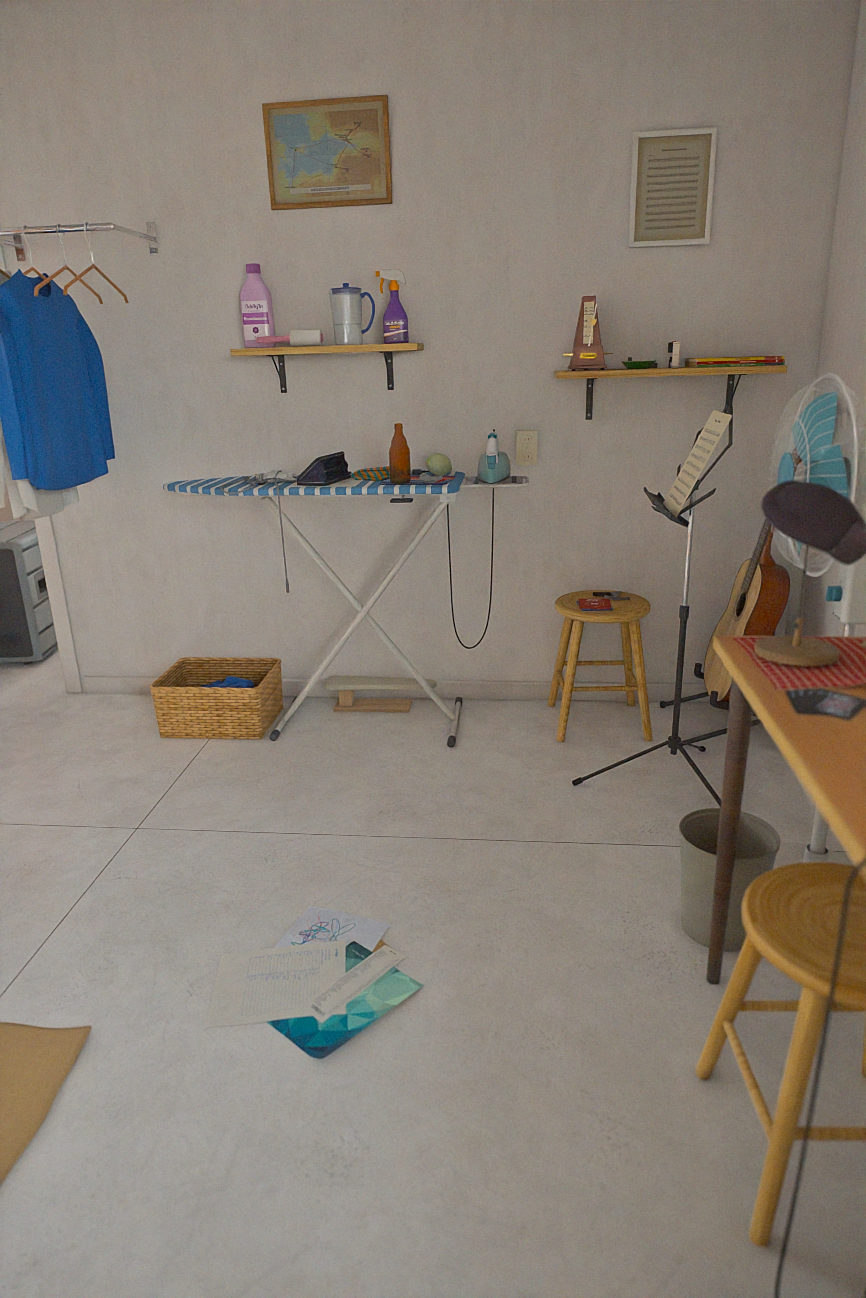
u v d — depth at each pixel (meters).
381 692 3.231
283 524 3.060
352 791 2.537
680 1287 1.167
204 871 2.160
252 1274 1.201
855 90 2.397
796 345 2.679
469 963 1.803
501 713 3.057
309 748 2.828
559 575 3.013
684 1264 1.196
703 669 3.073
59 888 2.108
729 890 1.643
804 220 2.561
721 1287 1.165
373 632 3.164
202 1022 1.664
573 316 2.721
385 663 3.201
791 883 1.309
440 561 3.043
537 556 2.999
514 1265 1.202
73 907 2.032
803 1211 1.264
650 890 2.028
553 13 2.454
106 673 3.345
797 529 1.276
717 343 2.702
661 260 2.639
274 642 3.222
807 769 1.038
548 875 2.099
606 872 2.103
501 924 1.923
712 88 2.473
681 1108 1.442
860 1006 1.083
